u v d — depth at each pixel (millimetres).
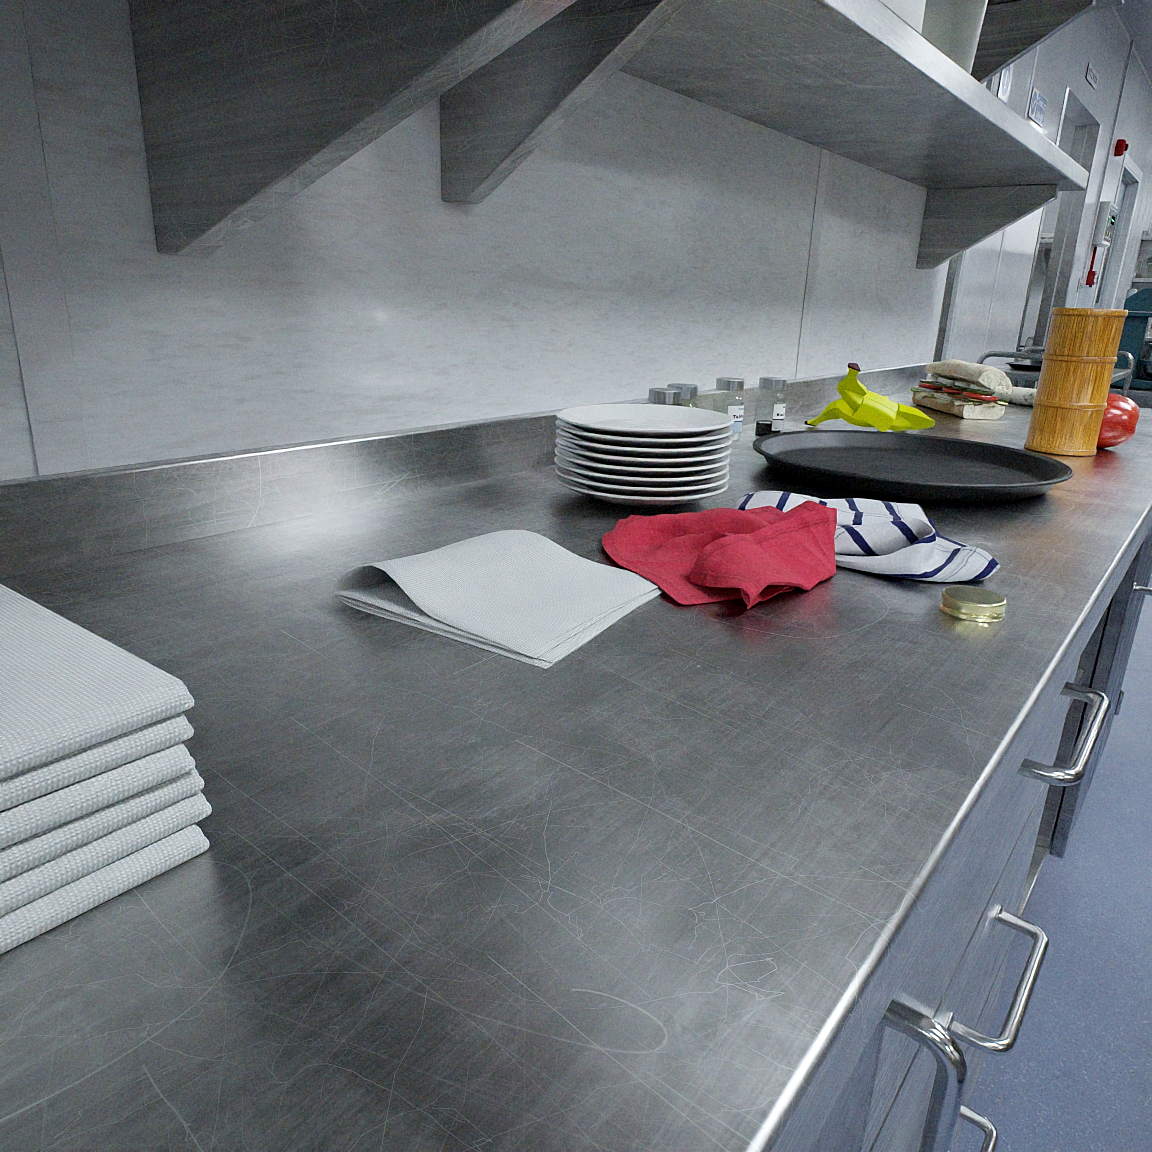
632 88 972
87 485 579
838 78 943
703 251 1167
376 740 370
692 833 313
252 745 363
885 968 266
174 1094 206
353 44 438
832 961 255
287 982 240
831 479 890
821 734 388
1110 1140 1174
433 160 773
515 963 250
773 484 915
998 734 394
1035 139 1344
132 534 611
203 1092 207
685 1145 198
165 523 629
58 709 251
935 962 530
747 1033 229
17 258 534
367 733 376
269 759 352
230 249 642
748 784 346
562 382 988
